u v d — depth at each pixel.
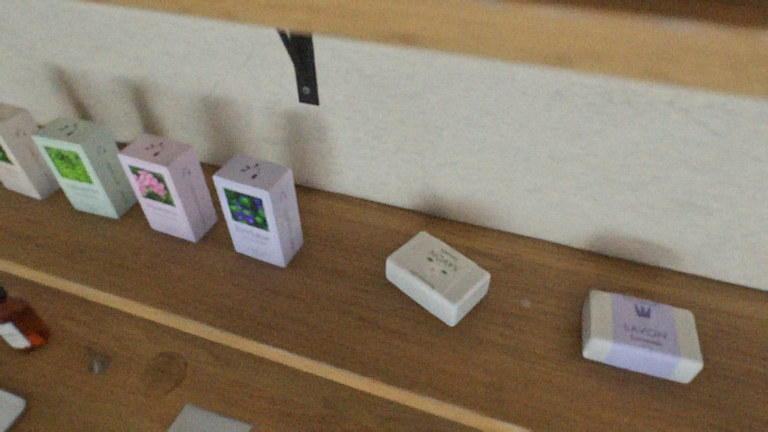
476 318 0.451
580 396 0.394
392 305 0.462
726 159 0.406
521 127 0.449
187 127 0.602
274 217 0.448
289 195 0.464
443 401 0.391
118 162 0.534
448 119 0.470
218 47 0.505
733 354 0.423
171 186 0.470
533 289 0.476
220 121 0.576
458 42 0.190
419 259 0.462
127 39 0.540
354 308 0.459
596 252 0.516
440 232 0.536
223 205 0.467
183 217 0.498
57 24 0.560
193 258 0.506
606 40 0.171
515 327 0.443
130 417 0.800
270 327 0.443
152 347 0.898
